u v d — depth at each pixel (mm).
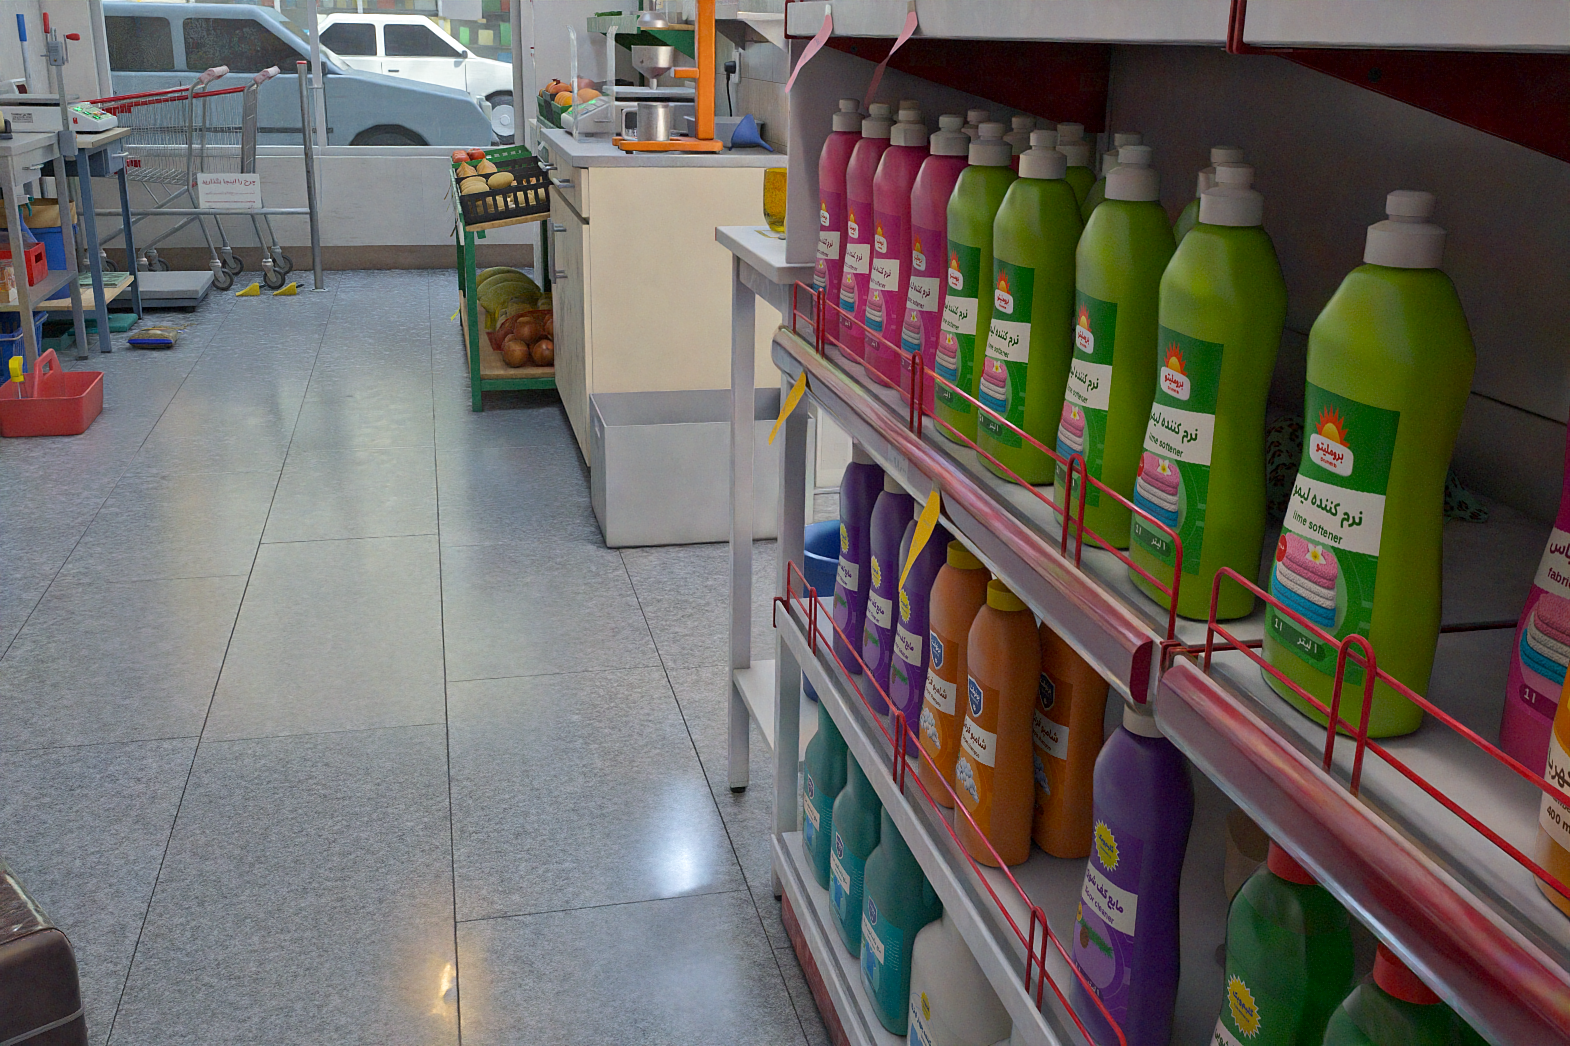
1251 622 904
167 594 3163
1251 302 843
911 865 1558
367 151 7332
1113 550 949
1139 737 1000
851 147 1626
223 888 2093
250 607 3103
